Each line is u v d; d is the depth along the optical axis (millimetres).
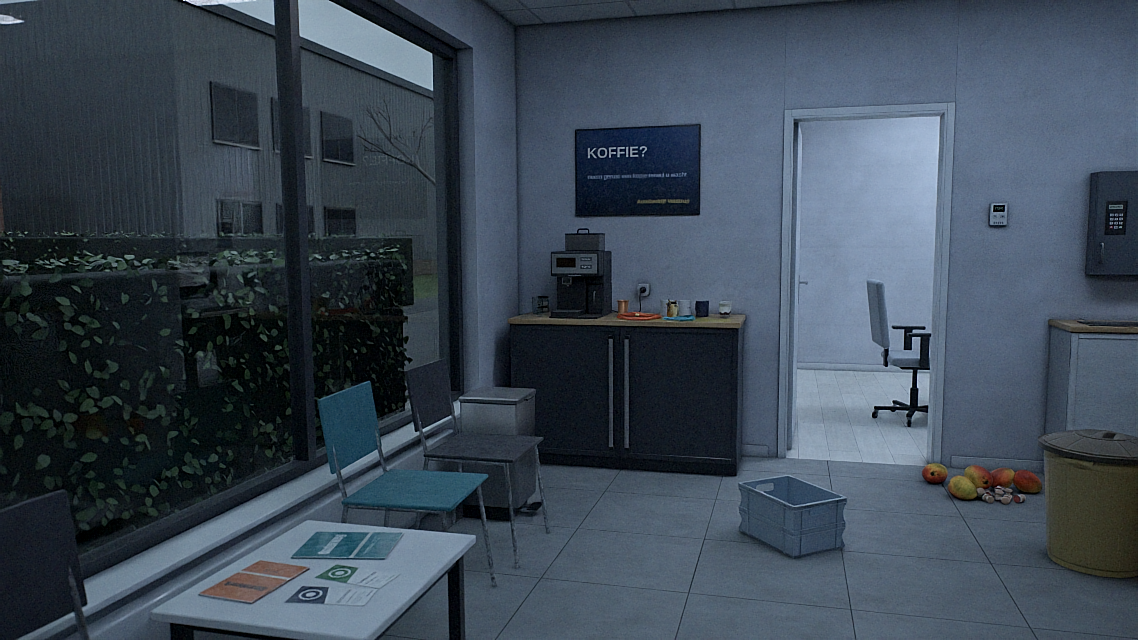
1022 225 4715
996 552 3608
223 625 2019
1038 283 4725
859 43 4834
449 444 3708
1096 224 4502
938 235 4867
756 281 5126
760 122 5021
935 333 4897
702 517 4087
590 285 5087
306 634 1961
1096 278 4648
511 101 5308
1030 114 4647
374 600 2125
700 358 4725
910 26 4756
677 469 4876
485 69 4851
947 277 4833
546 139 5371
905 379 8036
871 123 8291
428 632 2905
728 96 5053
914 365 6010
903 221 8310
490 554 3262
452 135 4677
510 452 3561
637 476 4802
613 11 5025
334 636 1941
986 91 4691
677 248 5229
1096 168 4592
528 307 5522
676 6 4926
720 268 5173
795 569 3437
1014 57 4637
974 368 4859
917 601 3127
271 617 2033
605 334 4852
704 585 3284
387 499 2923
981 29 4665
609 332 4845
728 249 5149
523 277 5509
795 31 4917
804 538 3564
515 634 2886
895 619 2980
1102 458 3252
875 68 4826
